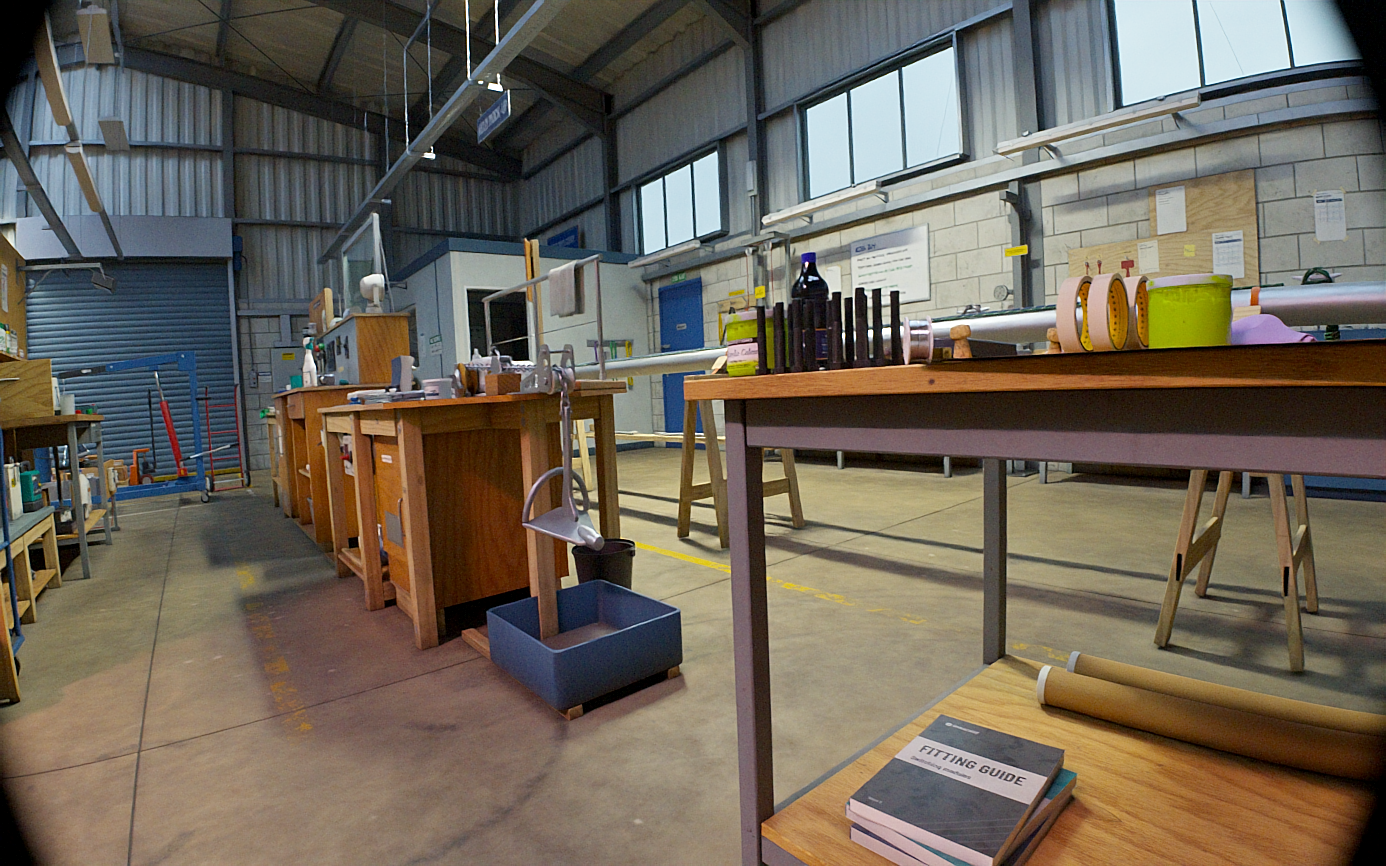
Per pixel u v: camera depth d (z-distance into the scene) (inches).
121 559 160.18
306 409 154.35
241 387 399.42
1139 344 33.61
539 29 168.96
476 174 496.92
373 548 112.56
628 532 164.31
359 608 114.44
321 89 419.81
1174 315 27.81
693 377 142.12
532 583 91.30
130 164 357.32
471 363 108.20
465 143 491.95
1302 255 155.46
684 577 122.73
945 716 43.19
